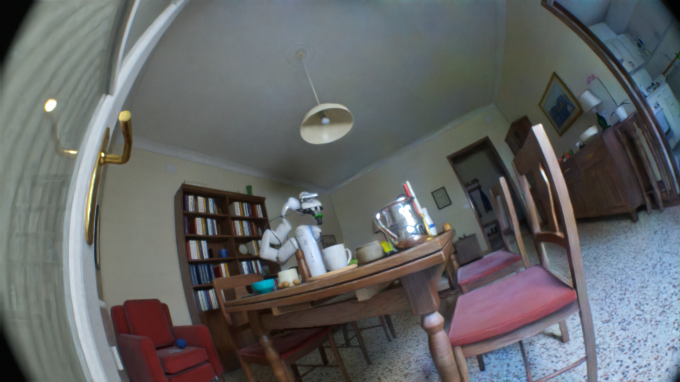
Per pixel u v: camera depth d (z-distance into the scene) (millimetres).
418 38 1961
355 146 3930
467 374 419
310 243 1137
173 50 1140
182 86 1526
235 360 1513
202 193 2167
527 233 3222
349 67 2180
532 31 1322
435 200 4159
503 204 1186
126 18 102
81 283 96
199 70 1479
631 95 486
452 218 3968
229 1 1015
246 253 2445
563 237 401
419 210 1124
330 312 595
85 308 88
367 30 1747
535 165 549
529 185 3244
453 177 4052
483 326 449
